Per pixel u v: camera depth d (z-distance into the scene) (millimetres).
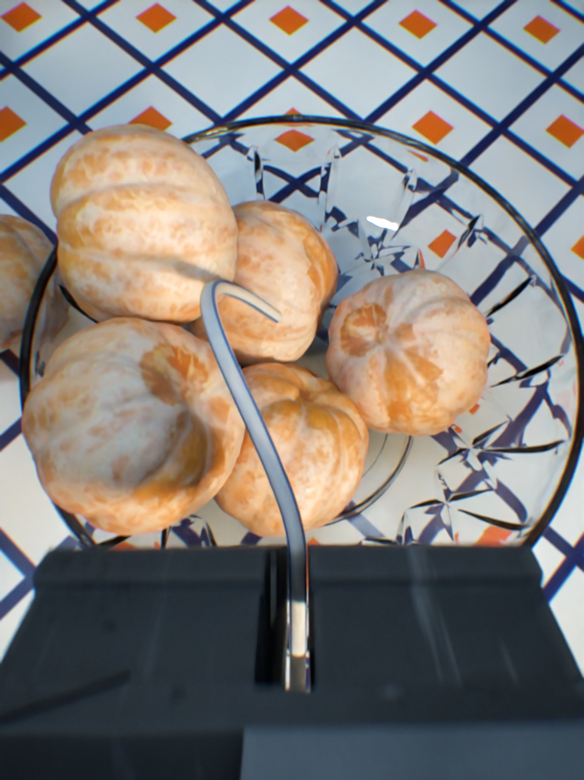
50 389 173
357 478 229
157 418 171
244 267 230
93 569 68
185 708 50
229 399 192
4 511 278
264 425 145
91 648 60
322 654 59
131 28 372
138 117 351
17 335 268
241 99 360
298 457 213
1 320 256
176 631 62
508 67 381
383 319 236
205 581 67
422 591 67
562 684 56
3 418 292
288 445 214
